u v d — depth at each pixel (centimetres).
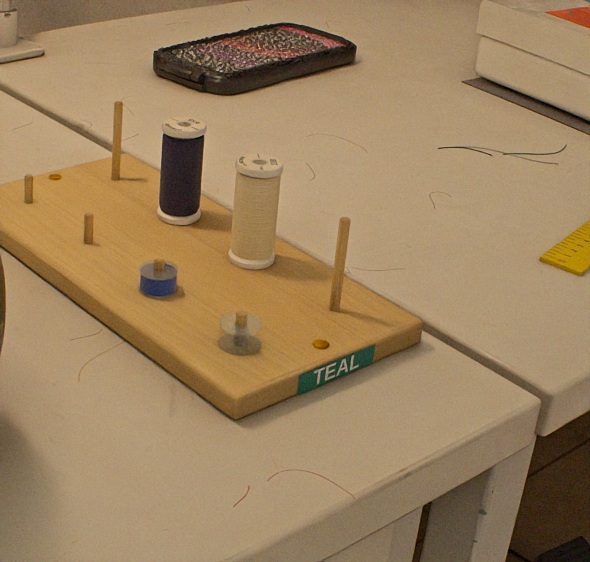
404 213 74.1
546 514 171.3
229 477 49.0
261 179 59.7
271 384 53.1
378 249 69.2
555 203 78.6
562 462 183.2
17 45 94.6
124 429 51.0
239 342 55.2
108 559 43.7
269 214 60.9
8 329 57.1
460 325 62.4
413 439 52.9
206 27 106.5
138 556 44.1
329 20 113.0
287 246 65.0
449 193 77.8
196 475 48.8
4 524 44.6
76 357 55.6
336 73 98.0
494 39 97.8
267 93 91.5
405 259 68.5
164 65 91.2
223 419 52.6
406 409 54.9
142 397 53.3
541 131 91.2
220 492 48.1
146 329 55.8
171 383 54.6
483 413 55.3
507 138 88.7
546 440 188.1
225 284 60.5
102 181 70.1
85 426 50.9
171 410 52.7
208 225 66.3
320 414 53.8
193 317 57.2
